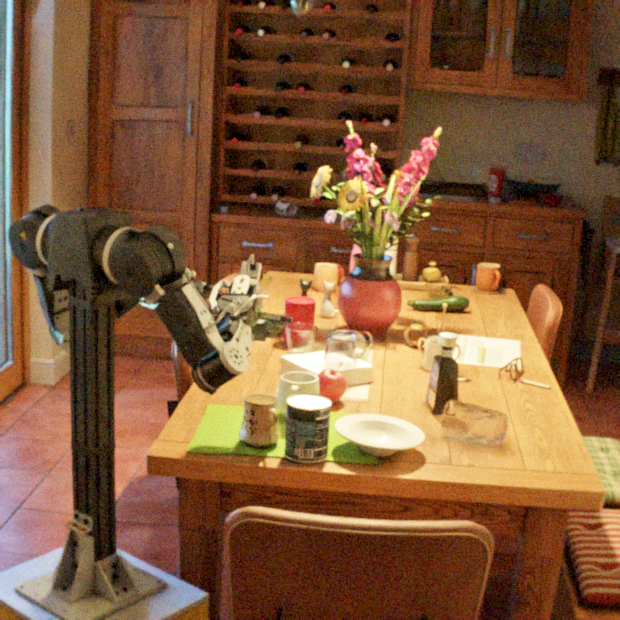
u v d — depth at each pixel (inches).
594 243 210.58
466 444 82.26
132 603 75.94
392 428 81.61
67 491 137.88
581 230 186.85
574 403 187.31
